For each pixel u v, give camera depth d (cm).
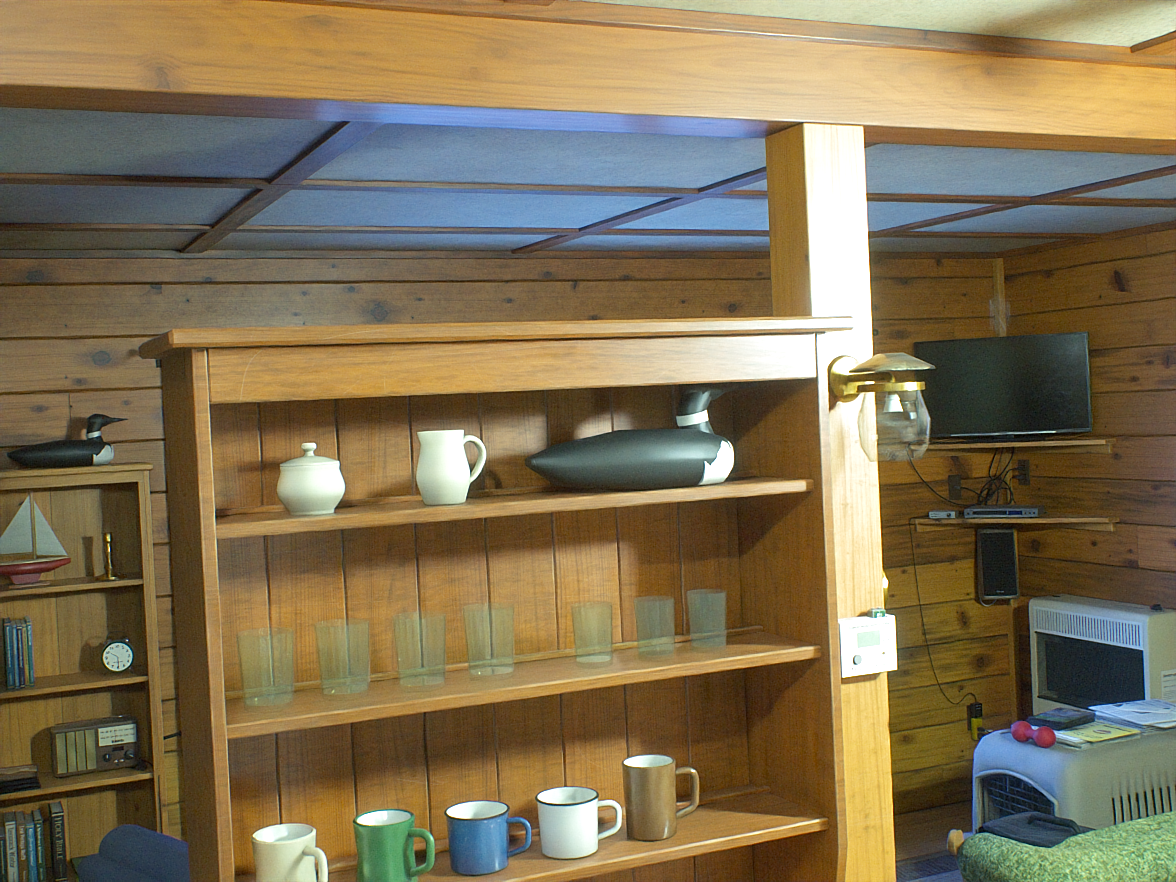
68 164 320.0
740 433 229.3
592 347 193.0
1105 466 581.6
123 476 449.8
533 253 537.5
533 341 189.4
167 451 193.7
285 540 200.4
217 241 456.5
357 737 204.8
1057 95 251.2
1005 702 635.4
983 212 476.3
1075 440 578.1
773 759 225.2
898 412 611.1
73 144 297.9
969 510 598.5
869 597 234.4
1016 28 238.9
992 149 358.8
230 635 197.2
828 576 209.0
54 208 382.3
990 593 611.9
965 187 424.3
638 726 223.7
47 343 468.0
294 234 459.0
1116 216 518.1
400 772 207.4
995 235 551.2
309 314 504.4
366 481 205.3
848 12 223.8
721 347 201.4
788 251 235.0
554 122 219.7
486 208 420.6
